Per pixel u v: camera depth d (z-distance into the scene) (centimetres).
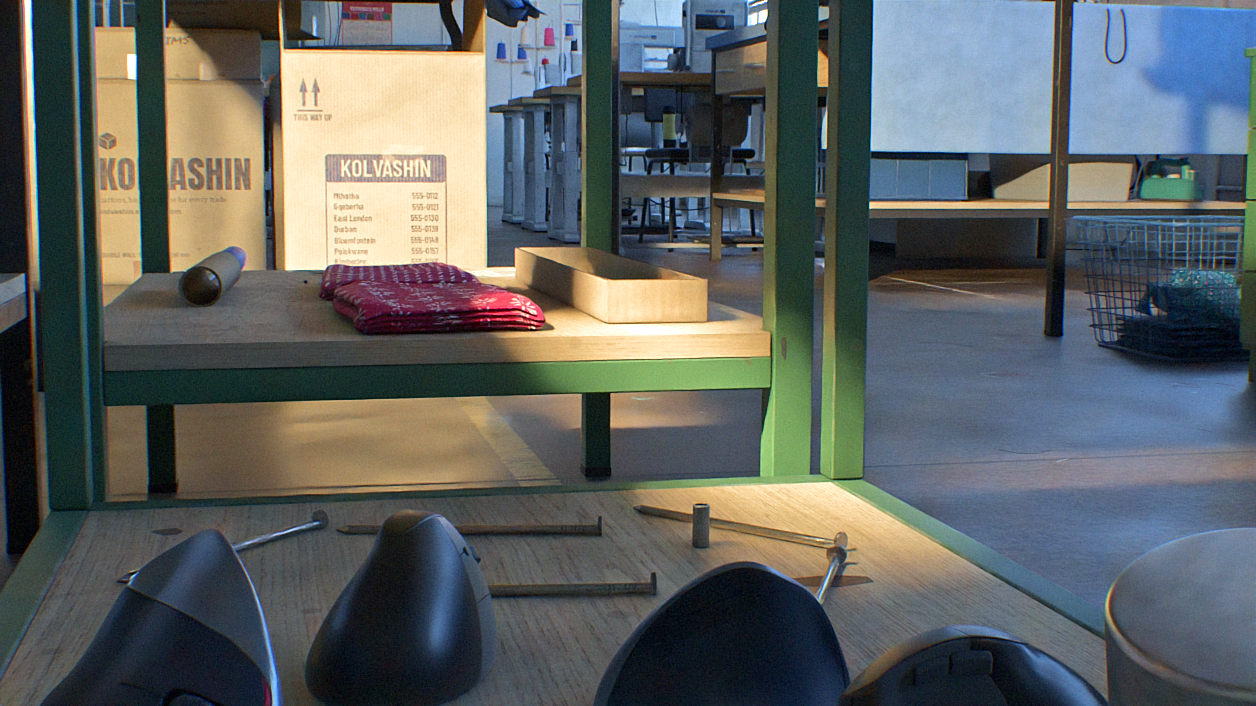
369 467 204.2
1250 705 37.8
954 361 316.9
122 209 501.5
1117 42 504.3
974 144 497.2
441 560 67.7
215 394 113.7
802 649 61.0
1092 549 162.1
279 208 532.6
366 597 65.3
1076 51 501.5
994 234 672.4
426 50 534.5
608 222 195.4
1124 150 509.3
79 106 100.8
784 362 122.2
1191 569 43.1
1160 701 39.6
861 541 94.7
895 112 490.9
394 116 361.7
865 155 110.2
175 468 187.7
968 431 233.8
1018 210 506.1
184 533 95.8
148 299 149.0
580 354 119.1
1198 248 686.2
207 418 242.4
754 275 557.5
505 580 85.5
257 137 507.9
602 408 198.0
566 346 118.8
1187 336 321.0
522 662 71.5
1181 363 315.3
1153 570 43.3
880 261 641.5
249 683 59.6
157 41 181.7
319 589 83.5
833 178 110.7
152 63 181.8
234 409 251.4
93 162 109.8
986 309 431.2
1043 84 500.1
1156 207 516.0
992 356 325.5
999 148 499.7
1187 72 510.7
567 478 197.7
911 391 274.8
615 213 286.8
